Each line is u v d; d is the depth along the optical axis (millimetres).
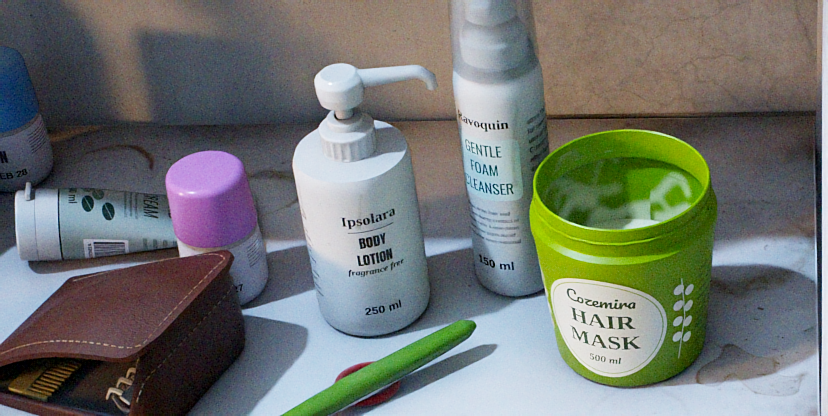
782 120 1235
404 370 1057
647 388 1054
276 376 1082
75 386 1081
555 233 1003
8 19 1255
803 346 1072
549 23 1216
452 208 1188
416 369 1062
